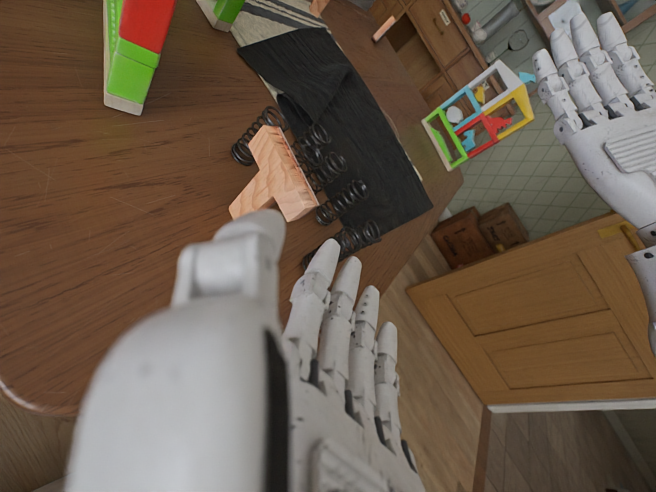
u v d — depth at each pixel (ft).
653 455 12.545
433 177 1.952
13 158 0.480
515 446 6.346
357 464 0.235
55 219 0.486
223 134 0.818
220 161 0.773
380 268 1.085
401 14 5.973
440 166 2.172
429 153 2.113
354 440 0.276
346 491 0.206
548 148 6.767
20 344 0.404
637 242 3.579
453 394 5.529
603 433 11.573
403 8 5.957
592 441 10.198
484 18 6.375
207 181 0.720
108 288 0.497
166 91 0.744
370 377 0.427
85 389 0.430
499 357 5.433
